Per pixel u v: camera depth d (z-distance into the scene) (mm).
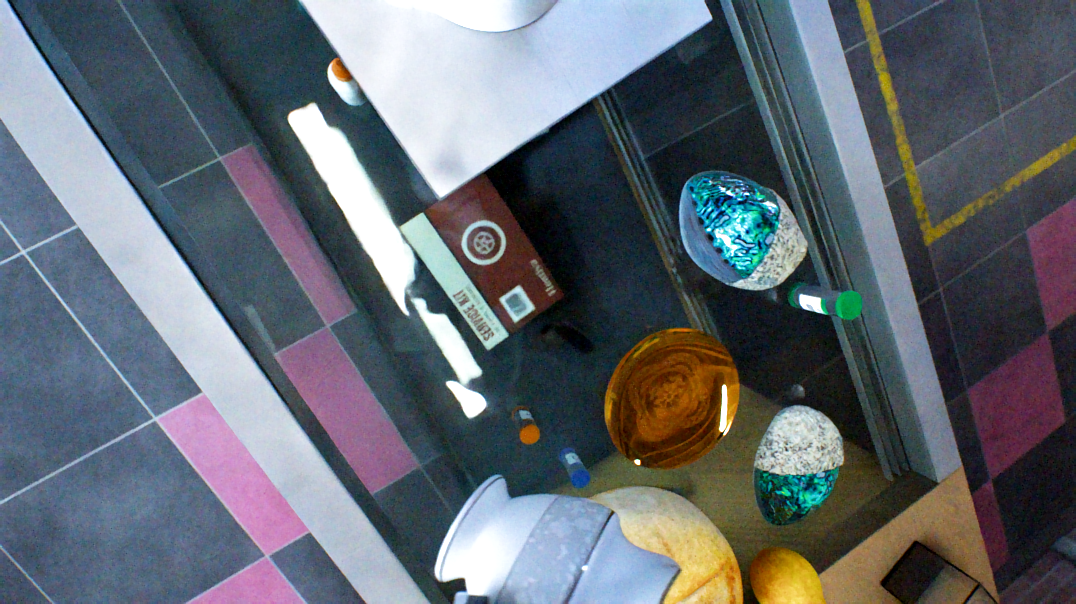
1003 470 2073
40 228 1088
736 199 433
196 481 1253
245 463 1278
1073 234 1966
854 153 496
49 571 1194
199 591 1295
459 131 377
